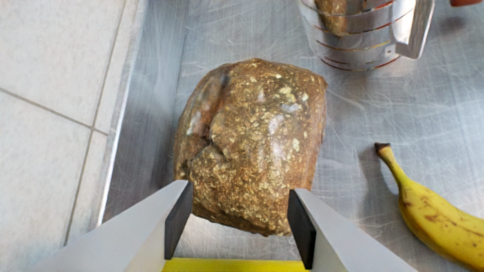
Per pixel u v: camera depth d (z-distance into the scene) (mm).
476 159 212
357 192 242
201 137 236
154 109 335
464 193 208
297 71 247
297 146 217
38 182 222
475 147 215
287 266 105
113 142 277
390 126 248
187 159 245
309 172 229
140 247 54
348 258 55
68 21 261
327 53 273
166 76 363
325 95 286
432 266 202
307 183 227
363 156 250
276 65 251
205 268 118
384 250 59
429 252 206
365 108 264
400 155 237
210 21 402
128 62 311
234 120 218
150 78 333
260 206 213
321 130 258
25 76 221
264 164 211
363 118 261
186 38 413
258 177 211
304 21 266
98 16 294
